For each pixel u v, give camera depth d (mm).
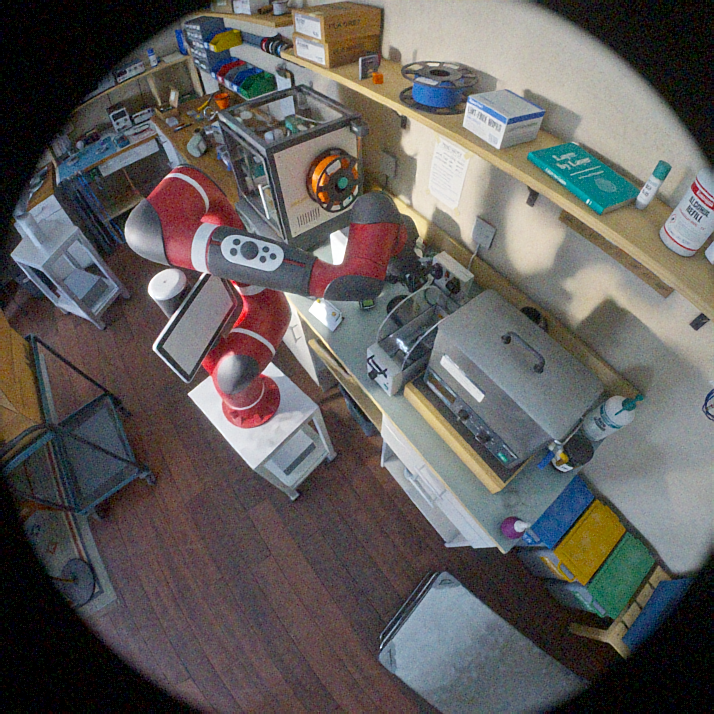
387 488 1753
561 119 723
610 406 851
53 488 1683
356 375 1068
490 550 1603
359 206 596
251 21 1098
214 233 561
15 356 1097
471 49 782
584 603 1227
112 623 1371
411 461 1163
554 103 712
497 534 842
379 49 1008
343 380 1438
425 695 1048
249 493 1730
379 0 877
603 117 645
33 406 1072
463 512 997
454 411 897
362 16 874
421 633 1156
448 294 1231
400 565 1572
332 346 1121
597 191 615
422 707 1265
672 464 964
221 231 566
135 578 1496
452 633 1155
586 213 603
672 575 1169
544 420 631
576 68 621
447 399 891
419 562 1579
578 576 1162
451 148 1032
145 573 1513
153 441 1854
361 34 918
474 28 736
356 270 584
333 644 1400
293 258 572
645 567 1158
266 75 1618
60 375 2055
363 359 1097
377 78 872
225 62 1788
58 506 1354
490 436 810
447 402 901
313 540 1624
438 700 1038
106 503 1671
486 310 759
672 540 1099
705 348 720
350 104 1285
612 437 1133
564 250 921
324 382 1933
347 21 865
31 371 1173
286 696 1280
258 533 1634
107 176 2407
